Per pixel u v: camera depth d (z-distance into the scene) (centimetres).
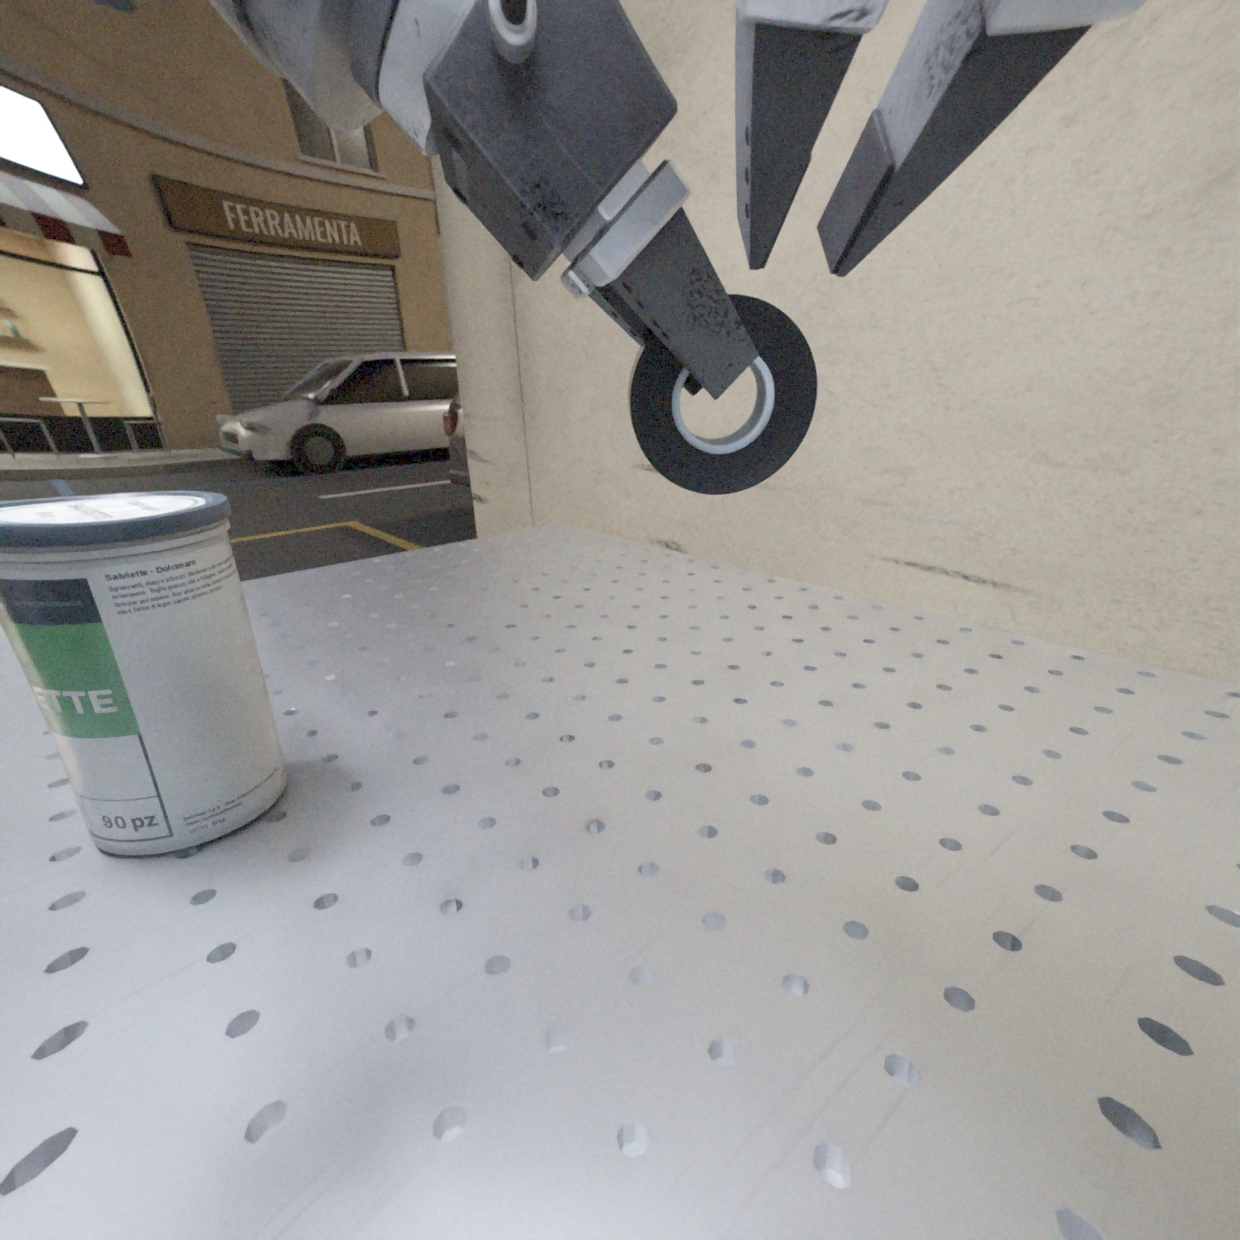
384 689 63.1
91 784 40.3
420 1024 30.6
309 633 77.8
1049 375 76.7
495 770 49.5
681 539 127.9
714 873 38.8
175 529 37.5
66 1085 30.2
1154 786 45.8
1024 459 80.6
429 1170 25.4
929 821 42.7
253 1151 26.7
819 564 105.7
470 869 39.8
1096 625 79.4
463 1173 25.2
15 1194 27.6
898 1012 30.4
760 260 20.1
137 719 38.9
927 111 17.1
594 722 55.7
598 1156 25.4
